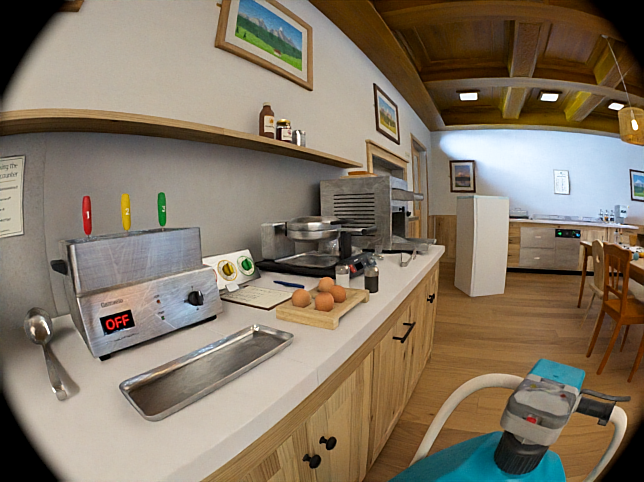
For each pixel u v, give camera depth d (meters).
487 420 1.137
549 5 1.040
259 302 0.736
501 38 2.005
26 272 0.426
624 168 3.074
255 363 0.419
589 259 3.308
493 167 4.590
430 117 4.192
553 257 3.674
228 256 0.946
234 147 1.104
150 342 0.476
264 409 0.319
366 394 0.735
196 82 0.900
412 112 3.836
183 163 0.899
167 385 0.342
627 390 0.826
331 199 1.599
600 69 1.646
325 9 1.568
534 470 0.260
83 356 0.368
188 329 0.557
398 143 3.080
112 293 0.411
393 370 0.991
